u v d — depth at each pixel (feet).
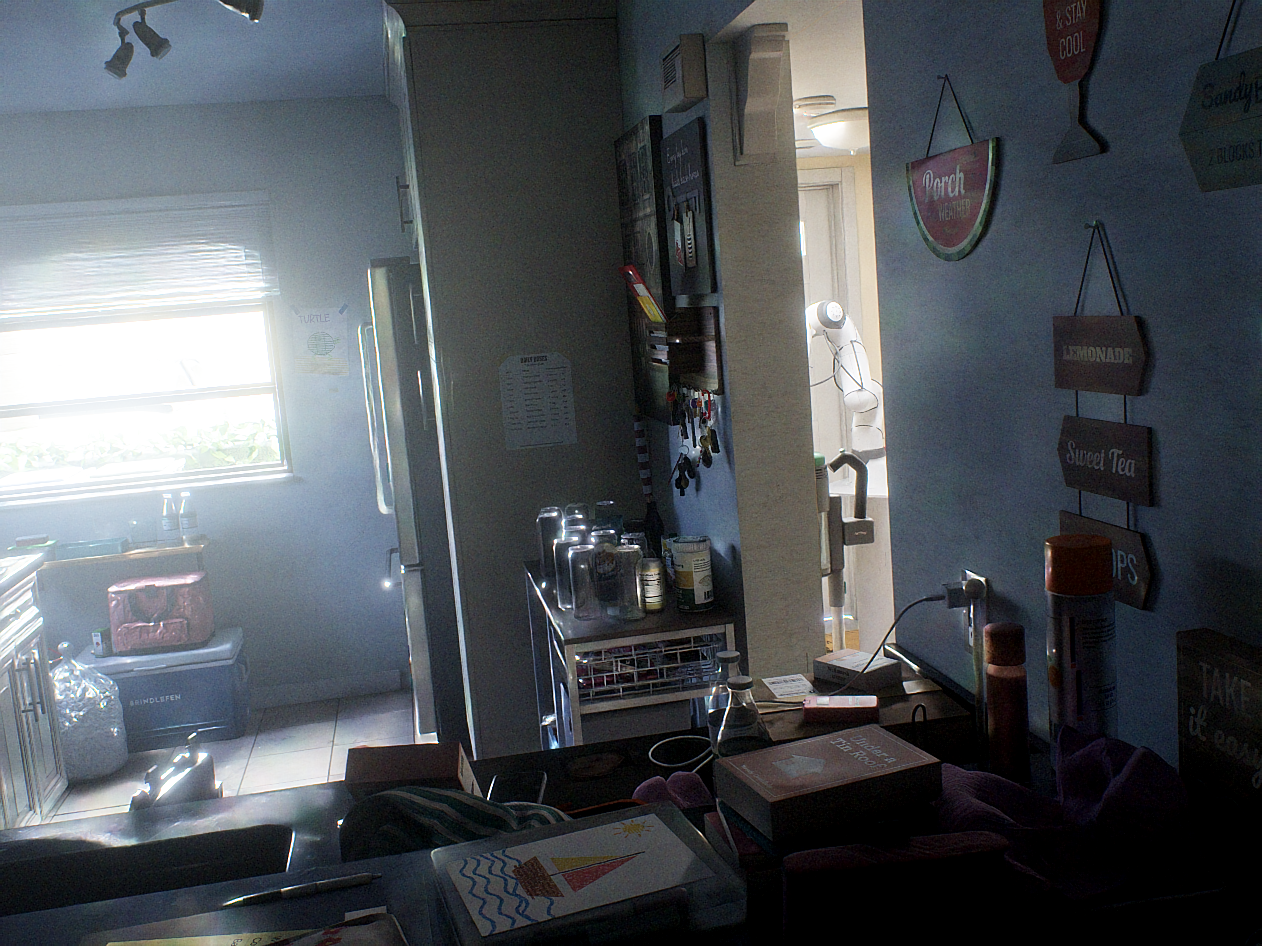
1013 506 4.934
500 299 11.779
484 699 12.233
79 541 16.135
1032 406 4.701
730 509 9.368
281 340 16.303
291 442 16.489
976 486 5.239
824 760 3.645
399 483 13.854
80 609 16.242
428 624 14.153
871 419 14.611
